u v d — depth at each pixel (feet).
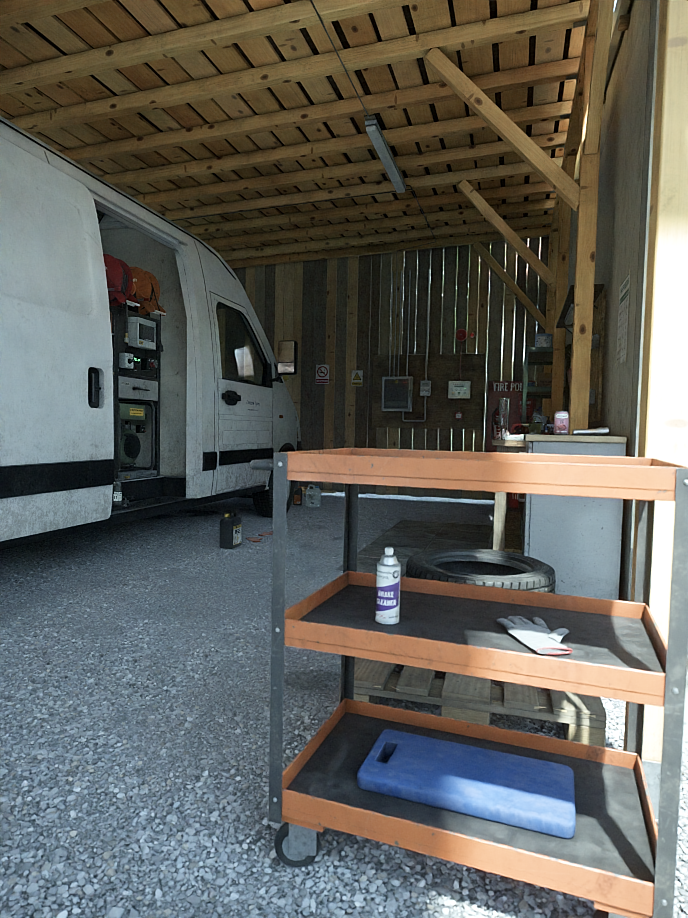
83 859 4.209
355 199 20.721
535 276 24.569
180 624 9.193
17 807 4.755
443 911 3.811
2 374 8.578
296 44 12.154
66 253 9.991
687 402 4.540
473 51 12.500
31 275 9.202
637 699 3.210
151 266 15.184
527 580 6.582
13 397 8.771
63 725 6.040
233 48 12.243
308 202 20.009
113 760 5.476
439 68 11.829
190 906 3.827
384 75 13.305
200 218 22.325
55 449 9.598
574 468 3.270
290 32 11.776
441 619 4.365
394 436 26.569
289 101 14.307
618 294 10.410
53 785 5.033
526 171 17.922
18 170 9.156
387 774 4.214
